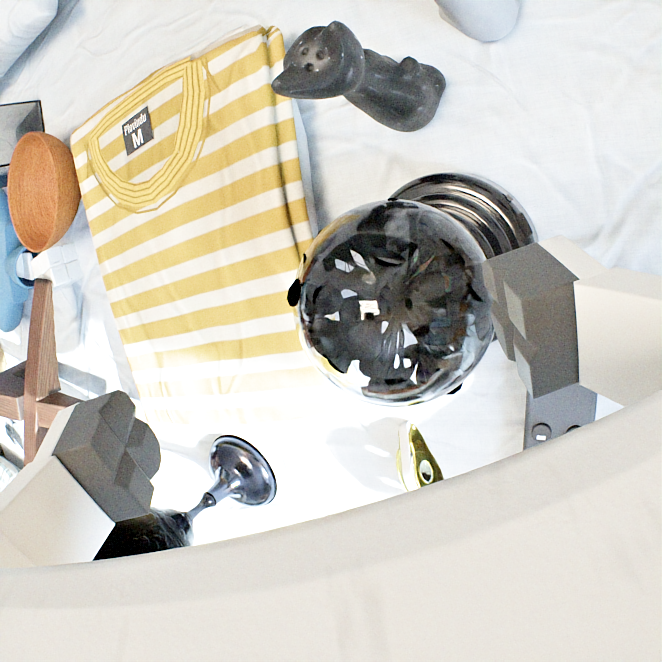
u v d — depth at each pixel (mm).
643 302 50
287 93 169
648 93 187
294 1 258
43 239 416
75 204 385
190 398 362
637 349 55
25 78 420
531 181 238
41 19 303
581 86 205
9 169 388
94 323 471
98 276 441
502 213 226
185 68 267
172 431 460
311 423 367
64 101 393
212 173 288
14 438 733
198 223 304
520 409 285
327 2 249
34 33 326
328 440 365
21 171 401
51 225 425
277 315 297
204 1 285
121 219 338
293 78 165
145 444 84
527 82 218
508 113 230
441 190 237
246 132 264
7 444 814
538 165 233
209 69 261
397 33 240
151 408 395
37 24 310
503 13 185
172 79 274
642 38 175
